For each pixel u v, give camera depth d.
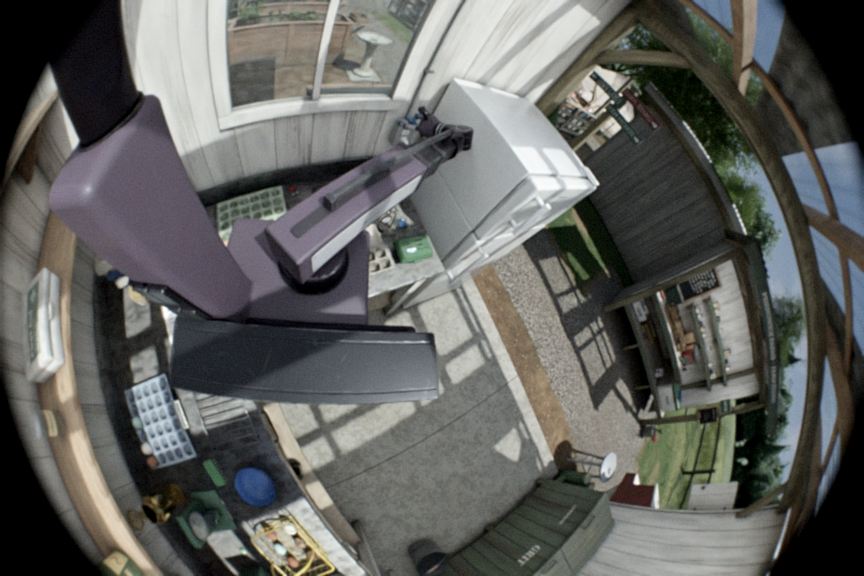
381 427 1.540
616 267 3.809
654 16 0.383
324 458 1.301
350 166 1.078
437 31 0.581
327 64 2.731
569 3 0.490
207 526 0.306
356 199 0.426
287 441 1.053
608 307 3.030
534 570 0.804
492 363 2.079
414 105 0.879
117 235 0.076
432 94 0.878
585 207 4.041
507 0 0.487
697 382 2.410
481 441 1.777
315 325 0.458
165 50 0.180
